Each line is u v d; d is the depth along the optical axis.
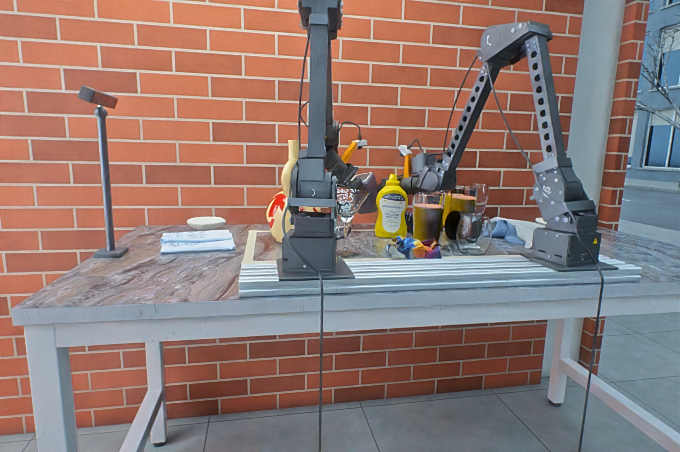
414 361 1.814
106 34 1.374
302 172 0.816
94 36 1.368
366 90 1.570
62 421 0.743
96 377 1.563
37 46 1.343
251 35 1.459
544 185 0.934
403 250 1.044
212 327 0.763
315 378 1.738
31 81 1.356
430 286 0.831
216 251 1.089
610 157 1.859
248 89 1.489
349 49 1.531
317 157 0.828
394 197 1.279
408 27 1.559
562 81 1.717
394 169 1.645
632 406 1.429
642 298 0.930
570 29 1.684
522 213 1.789
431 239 1.100
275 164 1.553
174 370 1.616
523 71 1.677
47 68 1.359
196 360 1.626
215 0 1.418
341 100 1.558
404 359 1.803
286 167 1.141
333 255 0.791
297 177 0.867
